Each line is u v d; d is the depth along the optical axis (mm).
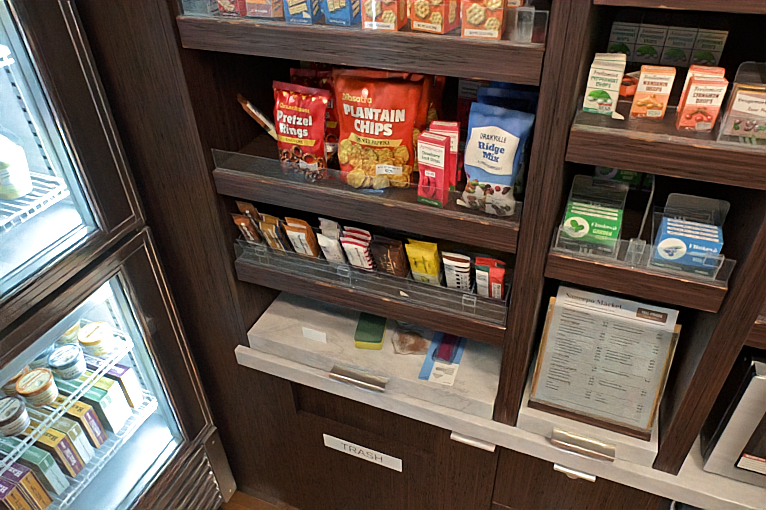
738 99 731
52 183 1192
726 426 1010
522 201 995
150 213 1258
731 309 854
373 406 1351
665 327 1049
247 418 1628
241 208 1186
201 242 1248
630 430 1107
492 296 1081
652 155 778
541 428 1163
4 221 1038
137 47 1003
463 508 1459
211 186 1131
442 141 912
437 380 1232
